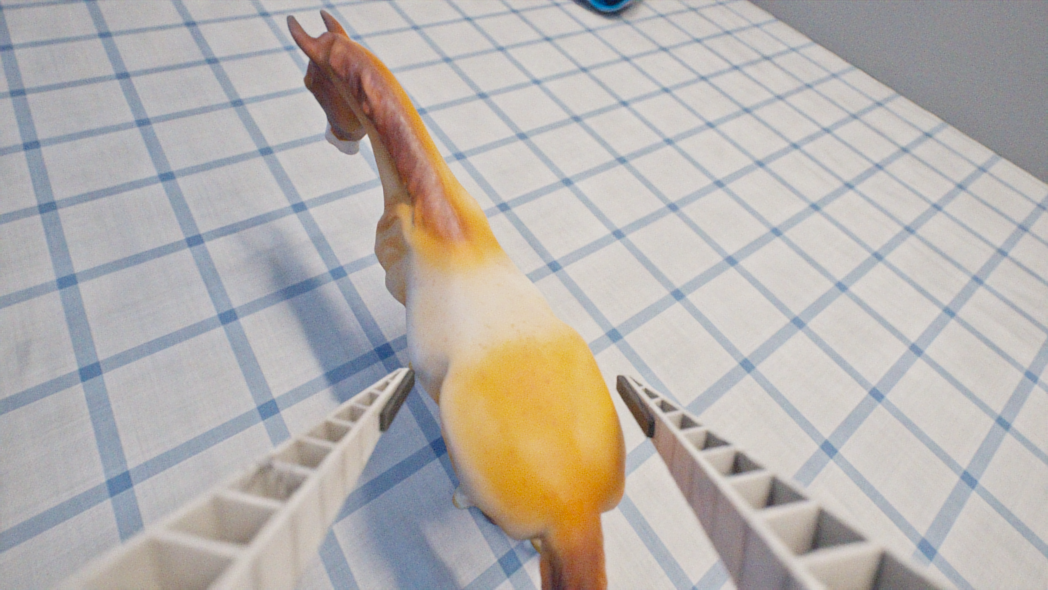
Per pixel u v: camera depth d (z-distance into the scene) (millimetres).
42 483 188
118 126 308
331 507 79
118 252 254
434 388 129
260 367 231
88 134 299
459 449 111
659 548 213
